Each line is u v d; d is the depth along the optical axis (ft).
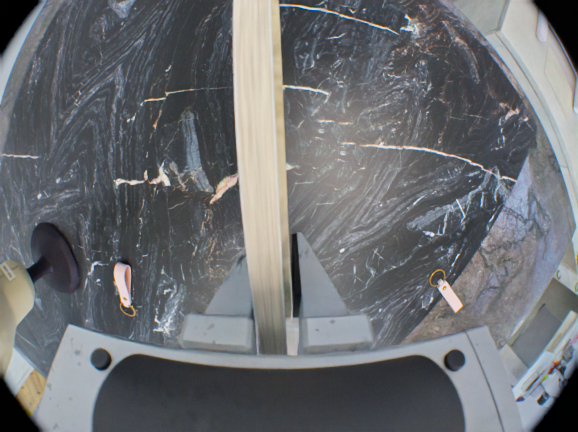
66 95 0.763
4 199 0.864
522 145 0.917
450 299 1.098
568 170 1.349
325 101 0.859
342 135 0.897
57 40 0.654
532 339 4.544
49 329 1.156
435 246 1.050
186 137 0.873
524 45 0.948
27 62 0.649
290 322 1.126
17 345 1.277
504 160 0.940
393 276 1.081
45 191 0.884
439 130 0.897
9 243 0.950
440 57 0.801
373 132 0.896
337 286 1.079
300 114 0.870
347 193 0.961
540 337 4.272
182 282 1.045
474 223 1.029
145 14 0.699
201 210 0.956
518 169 0.956
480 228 1.039
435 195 0.978
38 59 0.662
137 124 0.843
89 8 0.631
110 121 0.828
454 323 1.222
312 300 0.258
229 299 0.255
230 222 0.975
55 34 0.637
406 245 1.039
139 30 0.721
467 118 0.881
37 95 0.730
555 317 4.060
